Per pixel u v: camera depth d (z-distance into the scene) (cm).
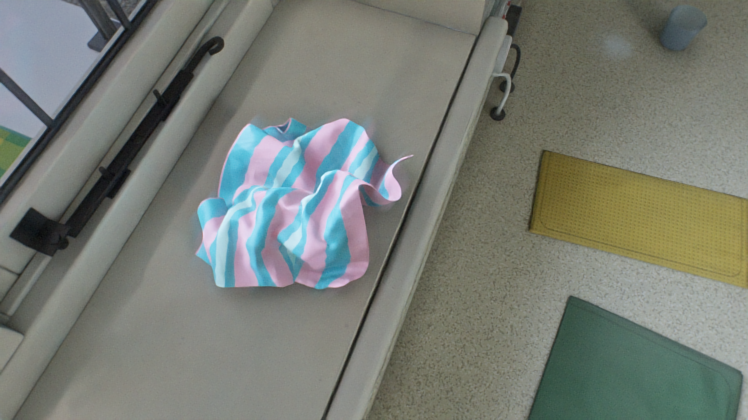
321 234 45.5
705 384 70.1
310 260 45.9
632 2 100.7
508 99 91.6
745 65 93.6
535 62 94.9
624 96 91.3
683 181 84.0
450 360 73.0
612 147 87.0
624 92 91.7
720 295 76.0
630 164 85.5
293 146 52.2
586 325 73.8
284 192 47.2
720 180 83.9
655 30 97.5
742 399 70.0
